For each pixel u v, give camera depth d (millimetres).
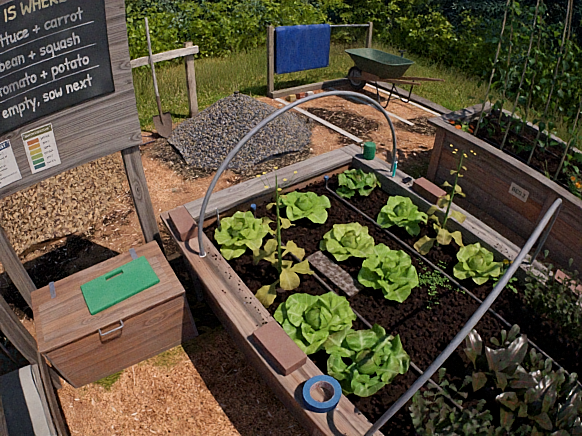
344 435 921
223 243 1652
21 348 1201
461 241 1698
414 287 1538
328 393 1049
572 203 1954
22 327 1538
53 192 2538
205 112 3697
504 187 2555
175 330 1733
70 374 1415
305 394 999
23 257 2248
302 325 1285
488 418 814
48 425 1041
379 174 2160
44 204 2446
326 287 1527
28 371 1194
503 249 1589
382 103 4820
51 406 1142
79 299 1509
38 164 1299
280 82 5406
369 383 1107
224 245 1714
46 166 1331
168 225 1725
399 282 1435
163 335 1697
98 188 2877
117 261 1742
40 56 1071
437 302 1441
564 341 1179
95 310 1441
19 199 2351
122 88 1400
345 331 1258
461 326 1331
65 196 2591
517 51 5569
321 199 1957
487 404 1026
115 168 3222
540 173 2450
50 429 1030
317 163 2223
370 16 8276
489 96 2662
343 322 1322
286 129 3688
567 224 2104
